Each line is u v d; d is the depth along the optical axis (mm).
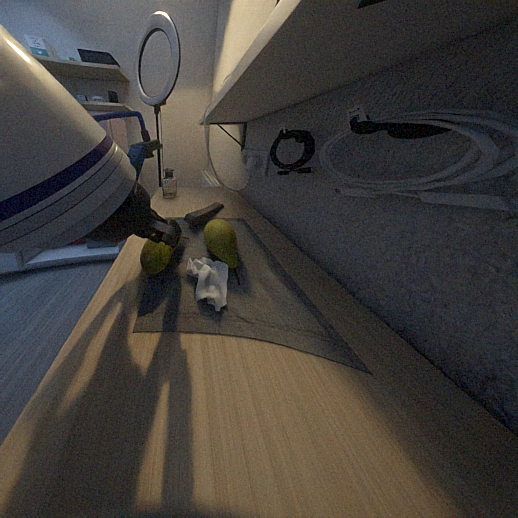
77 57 1087
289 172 301
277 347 158
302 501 117
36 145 63
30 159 62
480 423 156
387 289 197
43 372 648
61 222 77
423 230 171
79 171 76
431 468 135
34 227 72
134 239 284
